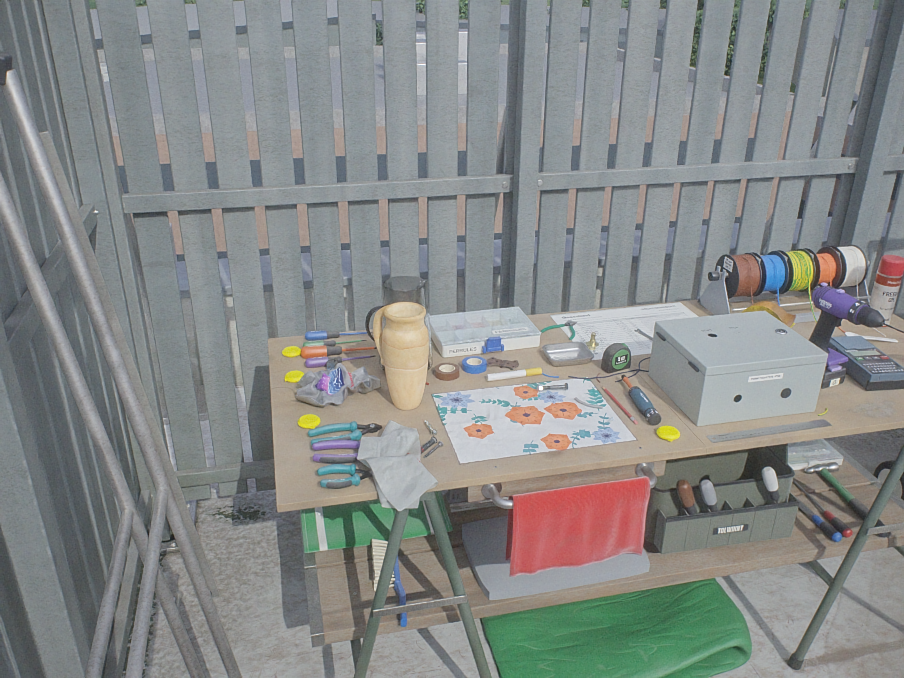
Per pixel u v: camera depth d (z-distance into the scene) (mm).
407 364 1756
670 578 2051
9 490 1207
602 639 2232
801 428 1774
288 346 2127
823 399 1894
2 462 1185
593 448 1697
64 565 1336
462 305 3658
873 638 2275
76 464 1808
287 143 2240
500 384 1947
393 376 1780
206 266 2336
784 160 2616
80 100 1992
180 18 2046
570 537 1639
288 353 2062
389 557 1680
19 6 1707
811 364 1777
